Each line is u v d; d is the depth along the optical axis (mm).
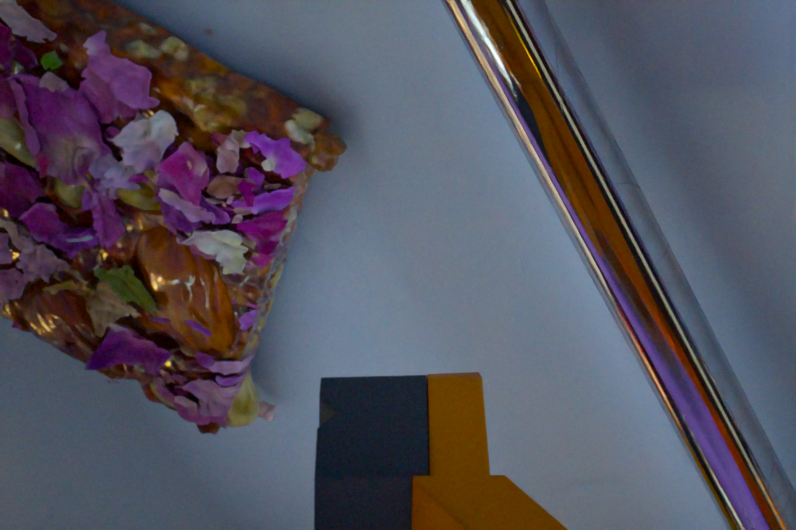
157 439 239
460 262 193
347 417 145
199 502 246
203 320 200
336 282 203
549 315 194
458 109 178
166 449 240
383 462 140
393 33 174
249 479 237
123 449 244
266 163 179
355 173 190
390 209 191
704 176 172
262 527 244
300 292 207
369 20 174
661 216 177
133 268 201
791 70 160
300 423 224
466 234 190
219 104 180
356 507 140
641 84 167
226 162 181
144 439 240
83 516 260
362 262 199
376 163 187
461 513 134
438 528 136
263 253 189
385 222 193
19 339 235
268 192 185
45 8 180
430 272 196
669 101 167
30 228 202
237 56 184
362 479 139
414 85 178
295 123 181
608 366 196
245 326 201
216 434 233
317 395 219
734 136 167
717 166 170
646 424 200
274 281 202
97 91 183
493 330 199
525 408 206
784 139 165
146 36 182
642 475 206
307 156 182
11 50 183
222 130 181
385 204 191
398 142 184
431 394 149
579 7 164
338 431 143
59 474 255
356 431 144
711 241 177
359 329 207
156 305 201
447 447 142
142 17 184
